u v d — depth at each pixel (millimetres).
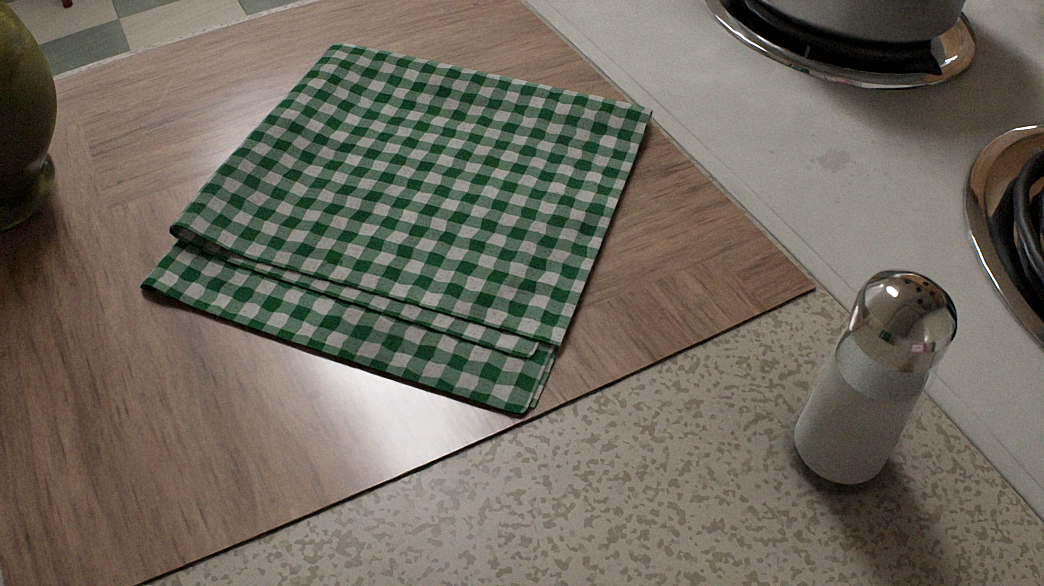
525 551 302
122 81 470
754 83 513
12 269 374
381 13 521
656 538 307
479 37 506
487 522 309
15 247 383
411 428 331
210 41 497
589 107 450
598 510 314
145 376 340
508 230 396
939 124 500
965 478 326
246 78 473
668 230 407
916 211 446
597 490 319
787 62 527
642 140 450
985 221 438
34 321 355
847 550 306
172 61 483
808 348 367
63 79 471
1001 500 320
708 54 531
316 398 338
